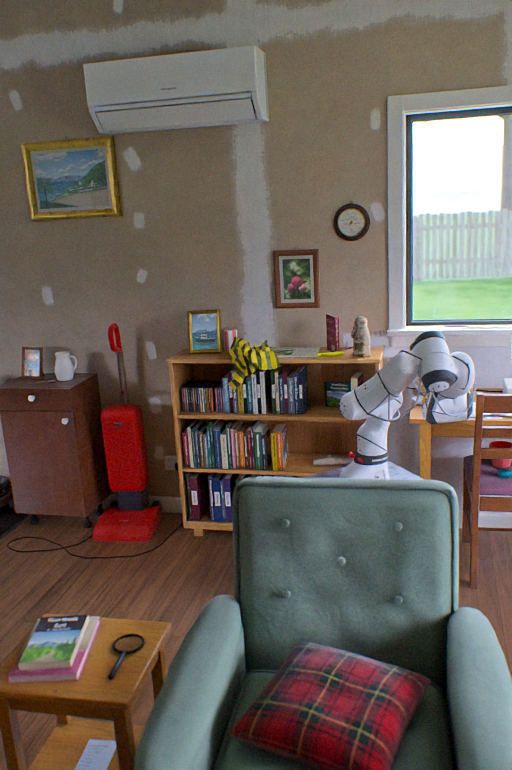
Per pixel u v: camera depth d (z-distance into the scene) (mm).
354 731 1530
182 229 3496
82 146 3489
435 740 1635
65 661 1825
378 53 3079
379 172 3209
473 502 2947
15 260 3754
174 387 3425
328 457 3460
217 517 3577
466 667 1639
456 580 1887
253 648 1989
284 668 1749
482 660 1653
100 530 3647
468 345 3310
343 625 1925
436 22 2995
